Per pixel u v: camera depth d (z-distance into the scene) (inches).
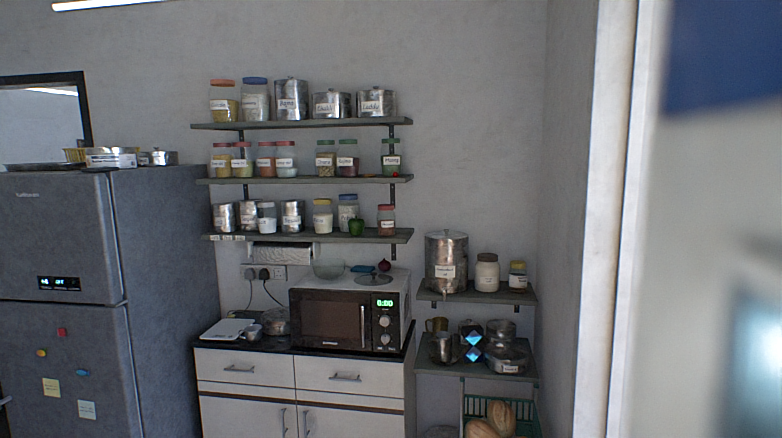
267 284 86.31
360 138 77.46
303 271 84.30
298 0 75.13
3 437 87.01
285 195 82.15
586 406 45.02
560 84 56.99
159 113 84.03
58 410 67.00
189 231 77.75
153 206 68.82
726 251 3.53
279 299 86.41
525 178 73.36
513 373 65.64
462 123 73.68
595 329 43.42
